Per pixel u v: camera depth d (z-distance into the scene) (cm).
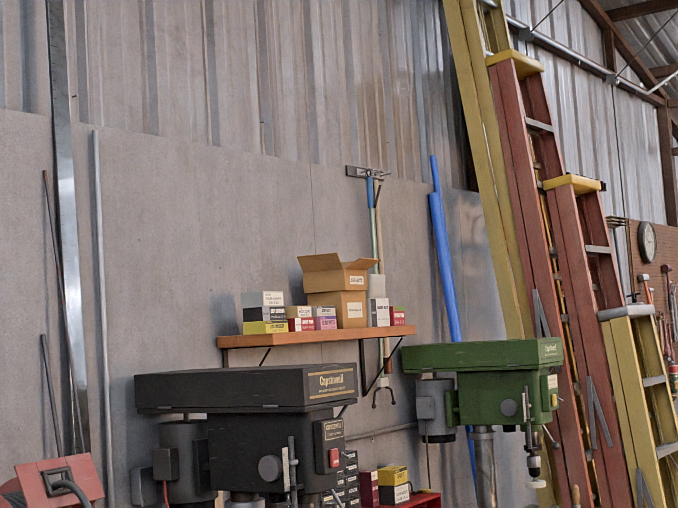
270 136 381.2
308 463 263.8
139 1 332.1
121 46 319.1
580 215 484.3
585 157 667.5
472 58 471.3
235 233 341.8
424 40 492.2
